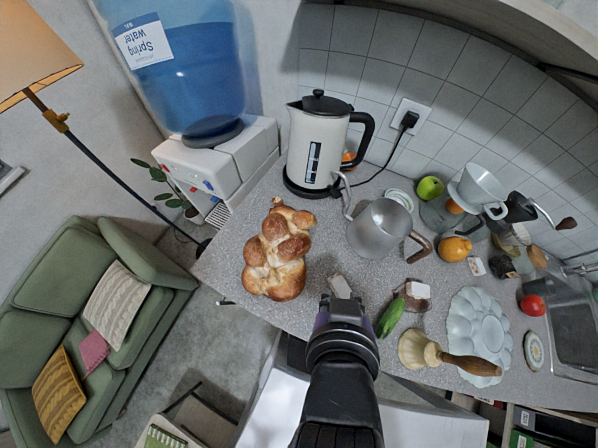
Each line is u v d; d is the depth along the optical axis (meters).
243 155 0.397
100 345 0.481
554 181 0.202
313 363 0.110
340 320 0.125
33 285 0.343
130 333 0.552
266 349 0.891
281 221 0.292
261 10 0.254
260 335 0.937
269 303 0.277
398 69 0.260
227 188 0.395
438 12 0.138
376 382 0.766
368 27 0.218
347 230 0.353
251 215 0.380
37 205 0.413
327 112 0.236
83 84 0.415
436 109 0.284
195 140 0.363
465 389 0.172
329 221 0.375
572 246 0.239
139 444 0.303
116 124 0.652
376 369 0.094
